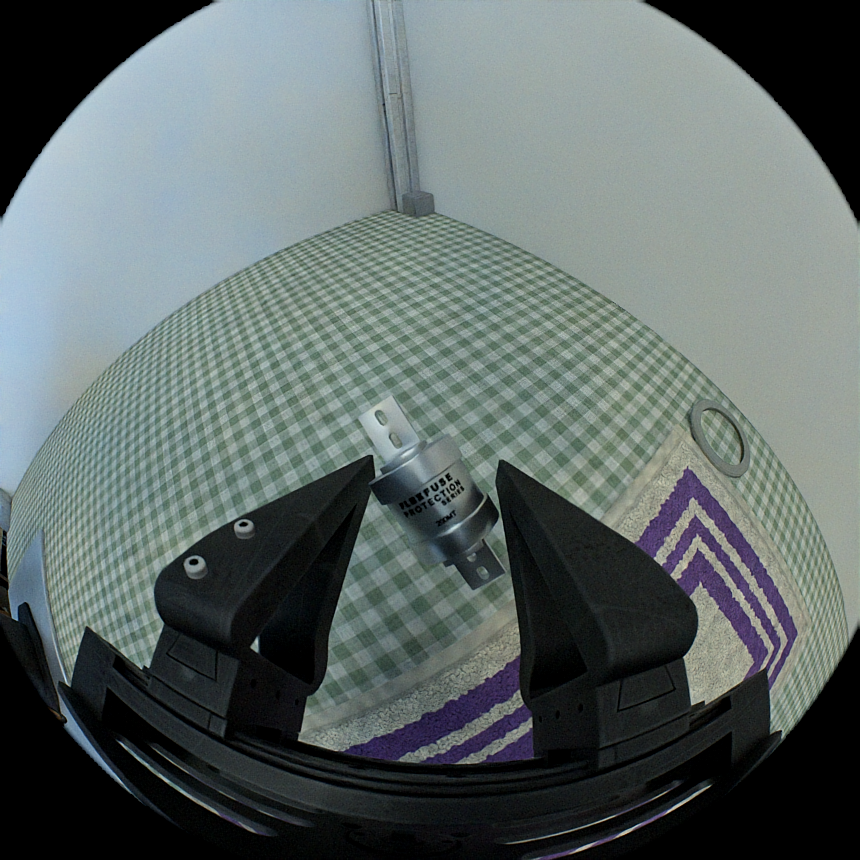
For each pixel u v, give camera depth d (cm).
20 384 17.0
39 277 13.2
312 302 32.5
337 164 37.4
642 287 25.8
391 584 16.8
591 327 27.7
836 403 8.9
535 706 5.4
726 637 10.8
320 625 6.9
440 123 31.3
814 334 9.8
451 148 33.7
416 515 8.8
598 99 14.5
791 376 13.9
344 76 24.7
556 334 27.2
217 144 23.7
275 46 14.2
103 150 10.0
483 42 15.5
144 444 23.4
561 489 19.3
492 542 17.8
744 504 16.0
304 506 7.1
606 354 25.7
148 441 23.5
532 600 7.3
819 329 9.1
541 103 19.3
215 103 17.9
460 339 27.3
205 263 36.1
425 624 15.4
